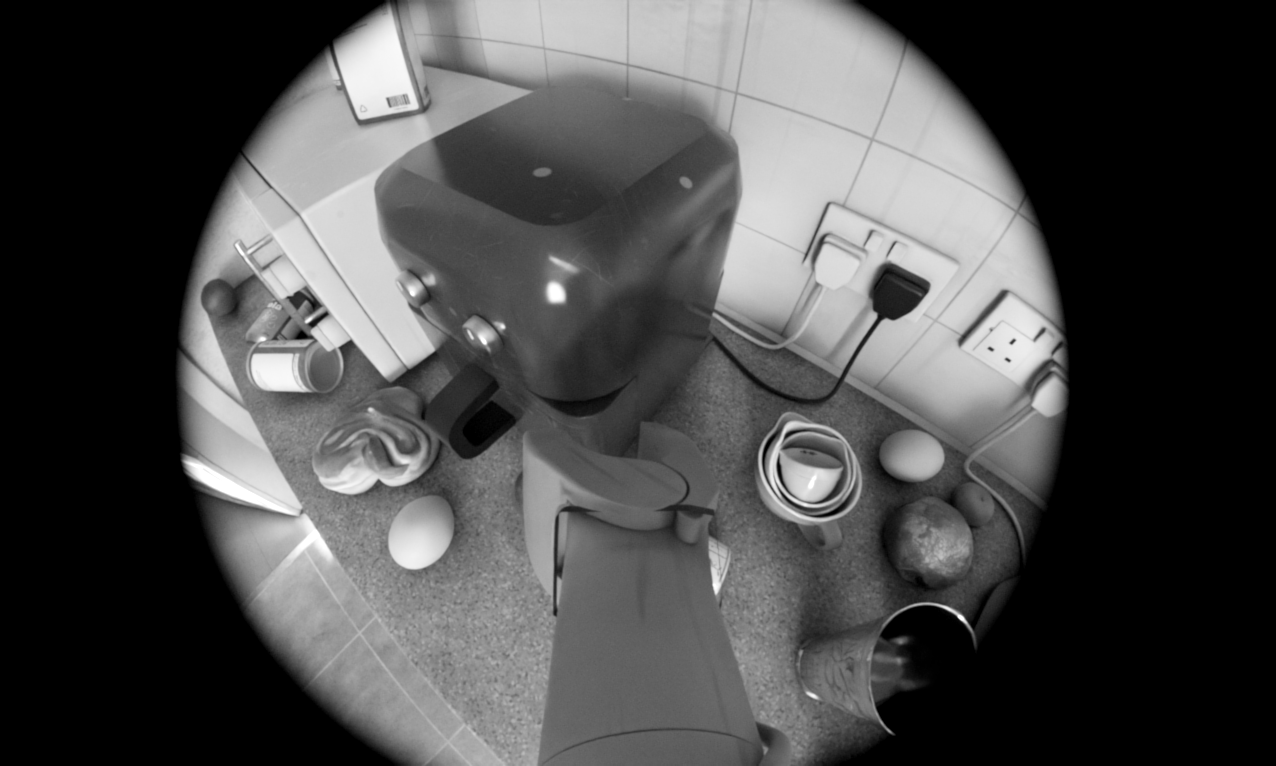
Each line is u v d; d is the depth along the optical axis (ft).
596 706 0.297
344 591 3.827
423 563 1.223
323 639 3.530
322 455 1.401
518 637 1.208
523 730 1.056
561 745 0.281
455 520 1.423
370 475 1.447
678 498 0.538
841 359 1.739
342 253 1.232
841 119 1.111
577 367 0.933
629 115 1.058
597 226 0.773
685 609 0.394
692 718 0.279
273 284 1.230
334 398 1.722
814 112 1.149
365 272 1.337
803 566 1.326
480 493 1.482
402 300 1.527
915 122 0.975
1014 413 1.301
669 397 1.722
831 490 1.202
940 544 1.166
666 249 0.886
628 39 1.357
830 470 1.159
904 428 1.626
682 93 1.388
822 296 1.497
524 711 1.087
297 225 1.069
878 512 1.425
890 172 1.119
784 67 1.109
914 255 1.204
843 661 0.833
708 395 1.727
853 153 1.157
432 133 1.319
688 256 0.976
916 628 0.866
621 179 0.852
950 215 1.075
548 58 1.639
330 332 1.477
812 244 1.439
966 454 1.545
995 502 1.420
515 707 1.092
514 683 1.131
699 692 0.304
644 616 0.376
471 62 1.947
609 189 0.828
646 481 0.575
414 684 3.370
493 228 0.783
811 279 1.577
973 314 1.212
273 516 4.245
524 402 1.197
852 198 1.256
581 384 0.996
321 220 1.118
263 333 1.701
